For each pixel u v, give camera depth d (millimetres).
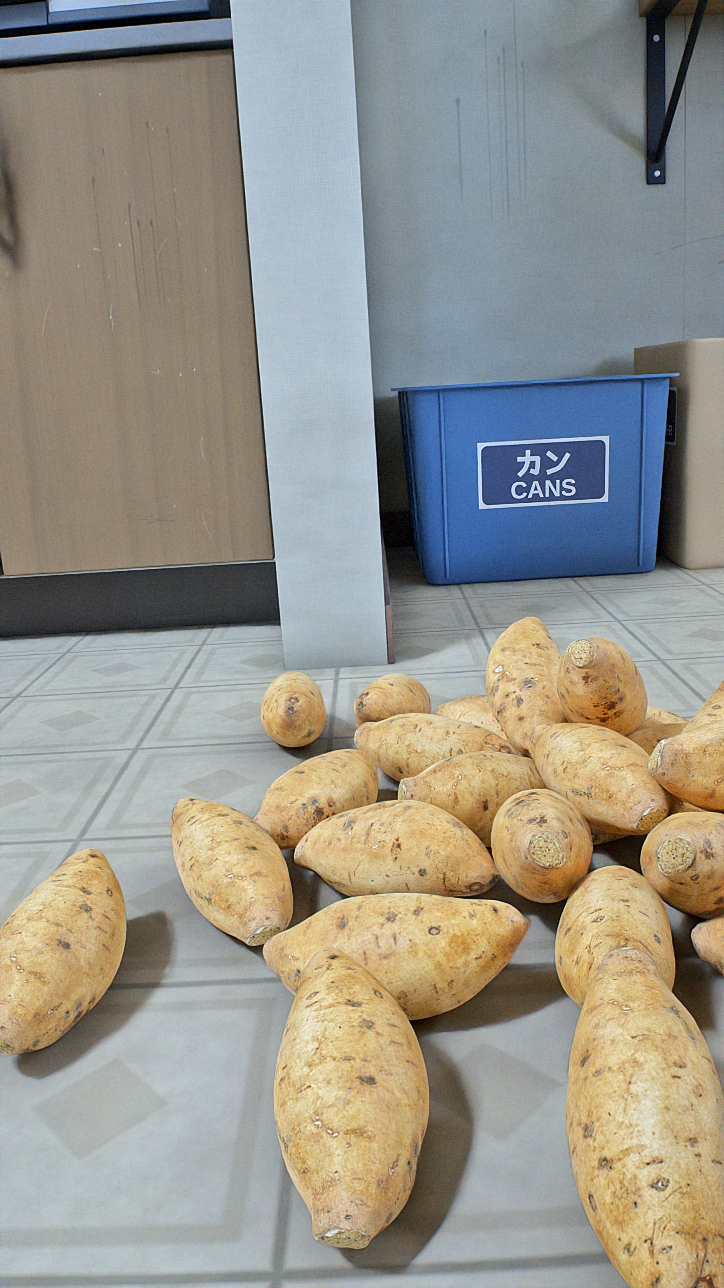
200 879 445
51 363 952
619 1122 266
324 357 821
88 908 407
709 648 885
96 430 971
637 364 1405
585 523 1210
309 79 761
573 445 1178
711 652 872
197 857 455
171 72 881
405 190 1413
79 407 964
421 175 1408
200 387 960
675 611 1030
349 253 798
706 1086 270
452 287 1451
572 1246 278
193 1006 406
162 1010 404
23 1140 333
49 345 948
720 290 1452
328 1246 284
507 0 1343
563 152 1399
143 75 881
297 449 842
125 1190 309
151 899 497
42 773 679
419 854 449
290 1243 286
